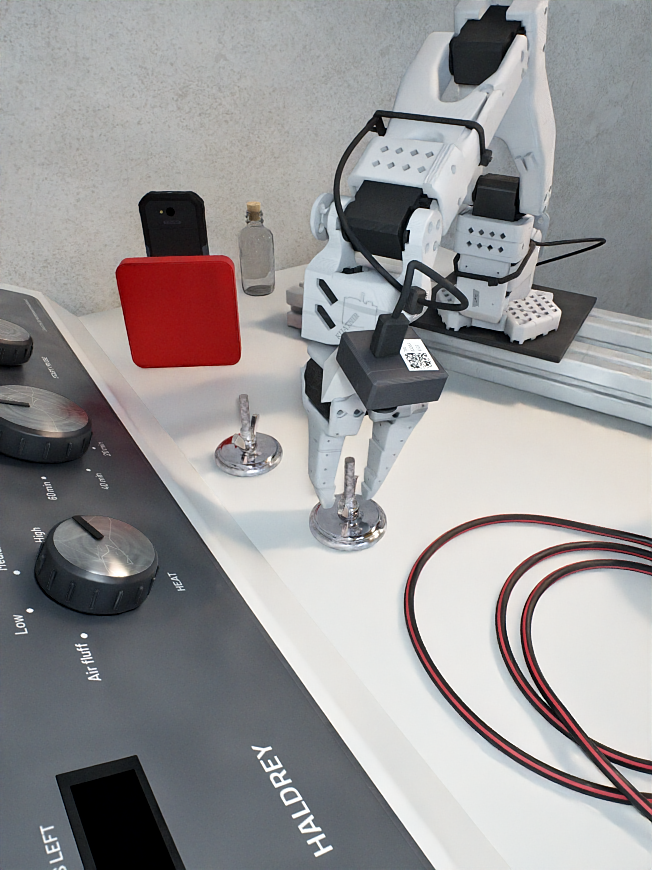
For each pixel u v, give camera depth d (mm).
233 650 256
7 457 317
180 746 202
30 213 595
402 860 197
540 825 248
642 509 407
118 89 584
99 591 231
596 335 555
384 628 329
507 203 432
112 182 624
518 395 525
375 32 702
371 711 276
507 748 269
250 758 210
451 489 423
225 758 205
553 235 1072
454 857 210
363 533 376
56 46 539
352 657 314
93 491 322
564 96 921
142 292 520
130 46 572
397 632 327
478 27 335
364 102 739
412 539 384
